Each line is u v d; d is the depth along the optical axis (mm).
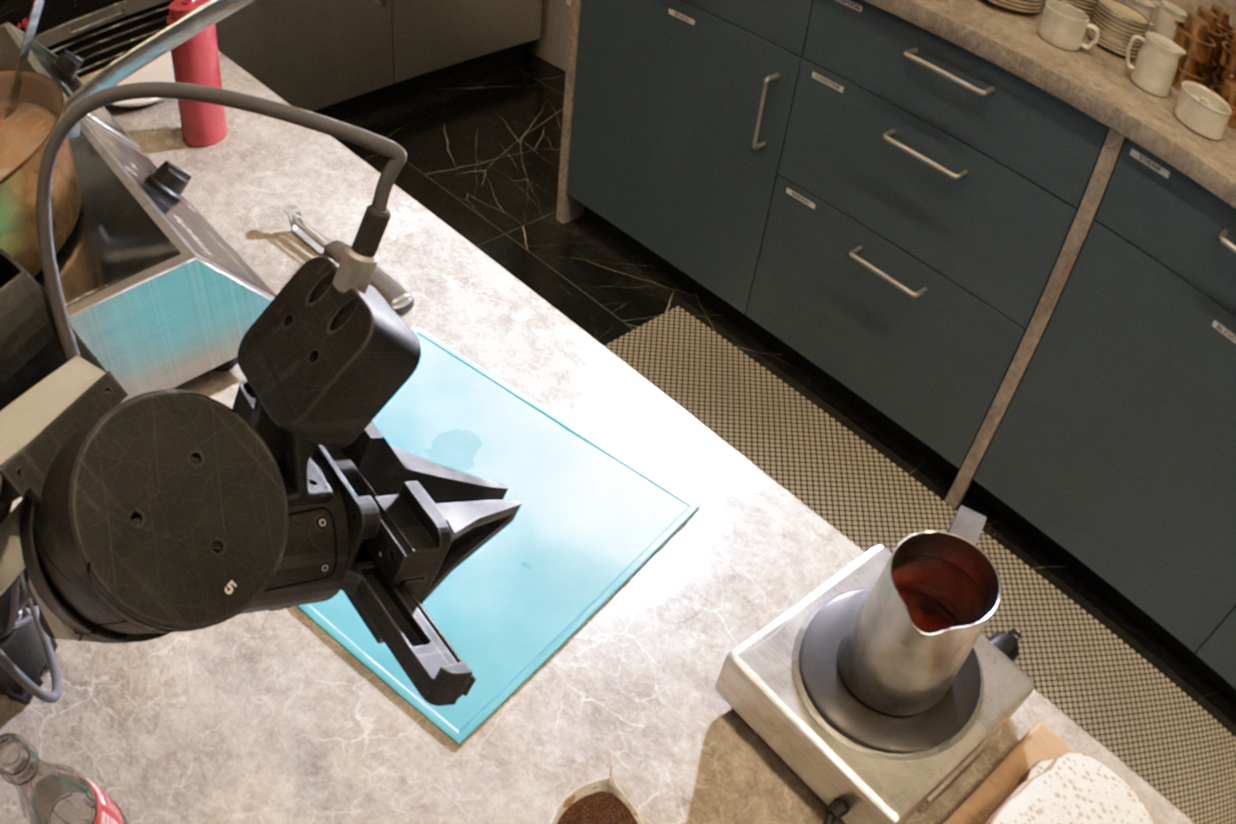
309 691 592
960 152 1634
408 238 932
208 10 724
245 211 949
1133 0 1563
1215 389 1427
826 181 1901
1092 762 526
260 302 747
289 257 900
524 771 568
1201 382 1445
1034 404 1751
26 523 245
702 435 777
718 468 753
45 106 698
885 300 1926
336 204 966
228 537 243
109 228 695
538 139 2956
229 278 711
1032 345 1695
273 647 612
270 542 252
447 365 807
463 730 581
